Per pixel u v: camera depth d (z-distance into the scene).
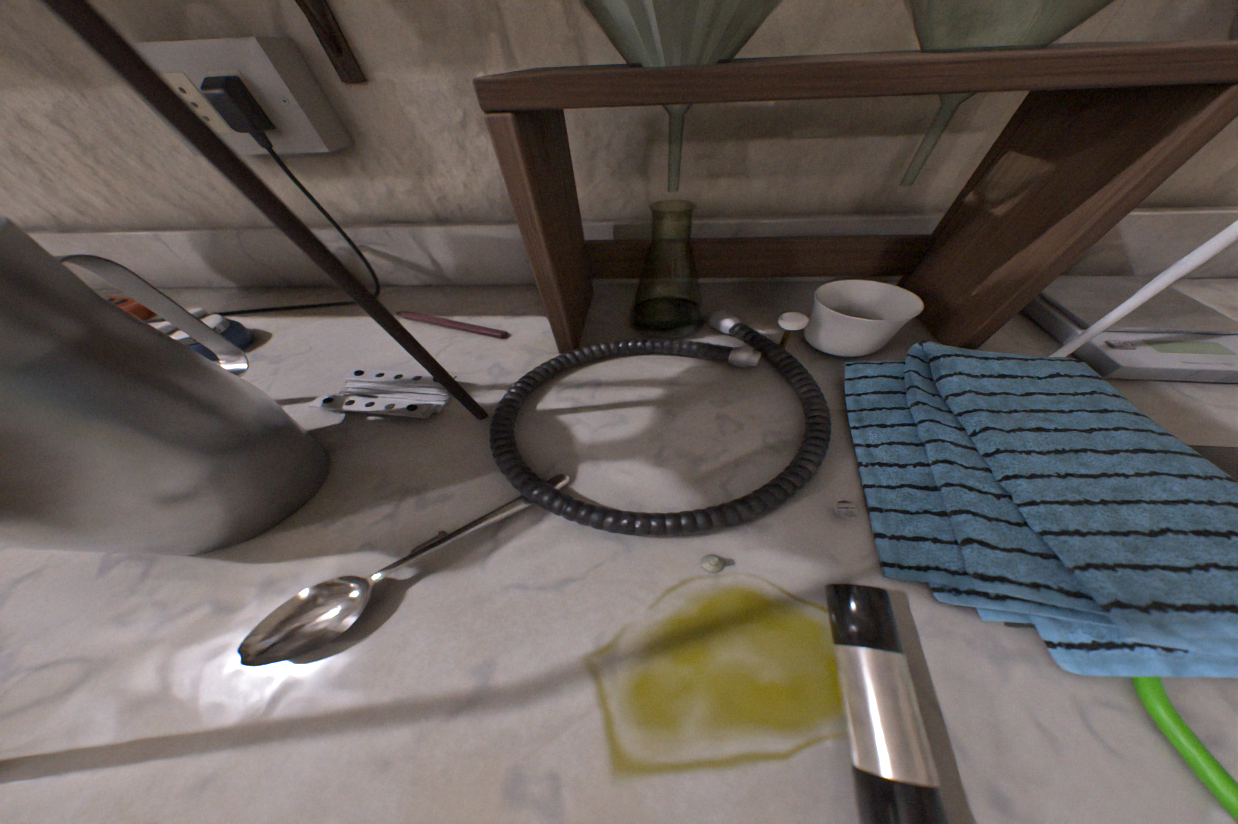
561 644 0.191
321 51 0.314
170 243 0.458
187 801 0.155
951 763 0.155
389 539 0.236
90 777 0.161
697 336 0.389
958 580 0.197
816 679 0.176
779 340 0.378
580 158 0.375
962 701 0.169
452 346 0.392
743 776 0.154
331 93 0.339
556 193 0.288
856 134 0.348
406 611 0.205
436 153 0.377
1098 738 0.159
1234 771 0.150
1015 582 0.182
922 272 0.391
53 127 0.372
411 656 0.190
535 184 0.239
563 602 0.206
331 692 0.180
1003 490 0.219
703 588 0.208
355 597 0.207
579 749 0.162
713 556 0.210
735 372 0.344
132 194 0.428
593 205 0.415
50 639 0.201
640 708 0.171
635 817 0.147
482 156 0.378
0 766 0.165
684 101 0.195
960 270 0.342
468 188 0.406
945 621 0.192
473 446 0.290
